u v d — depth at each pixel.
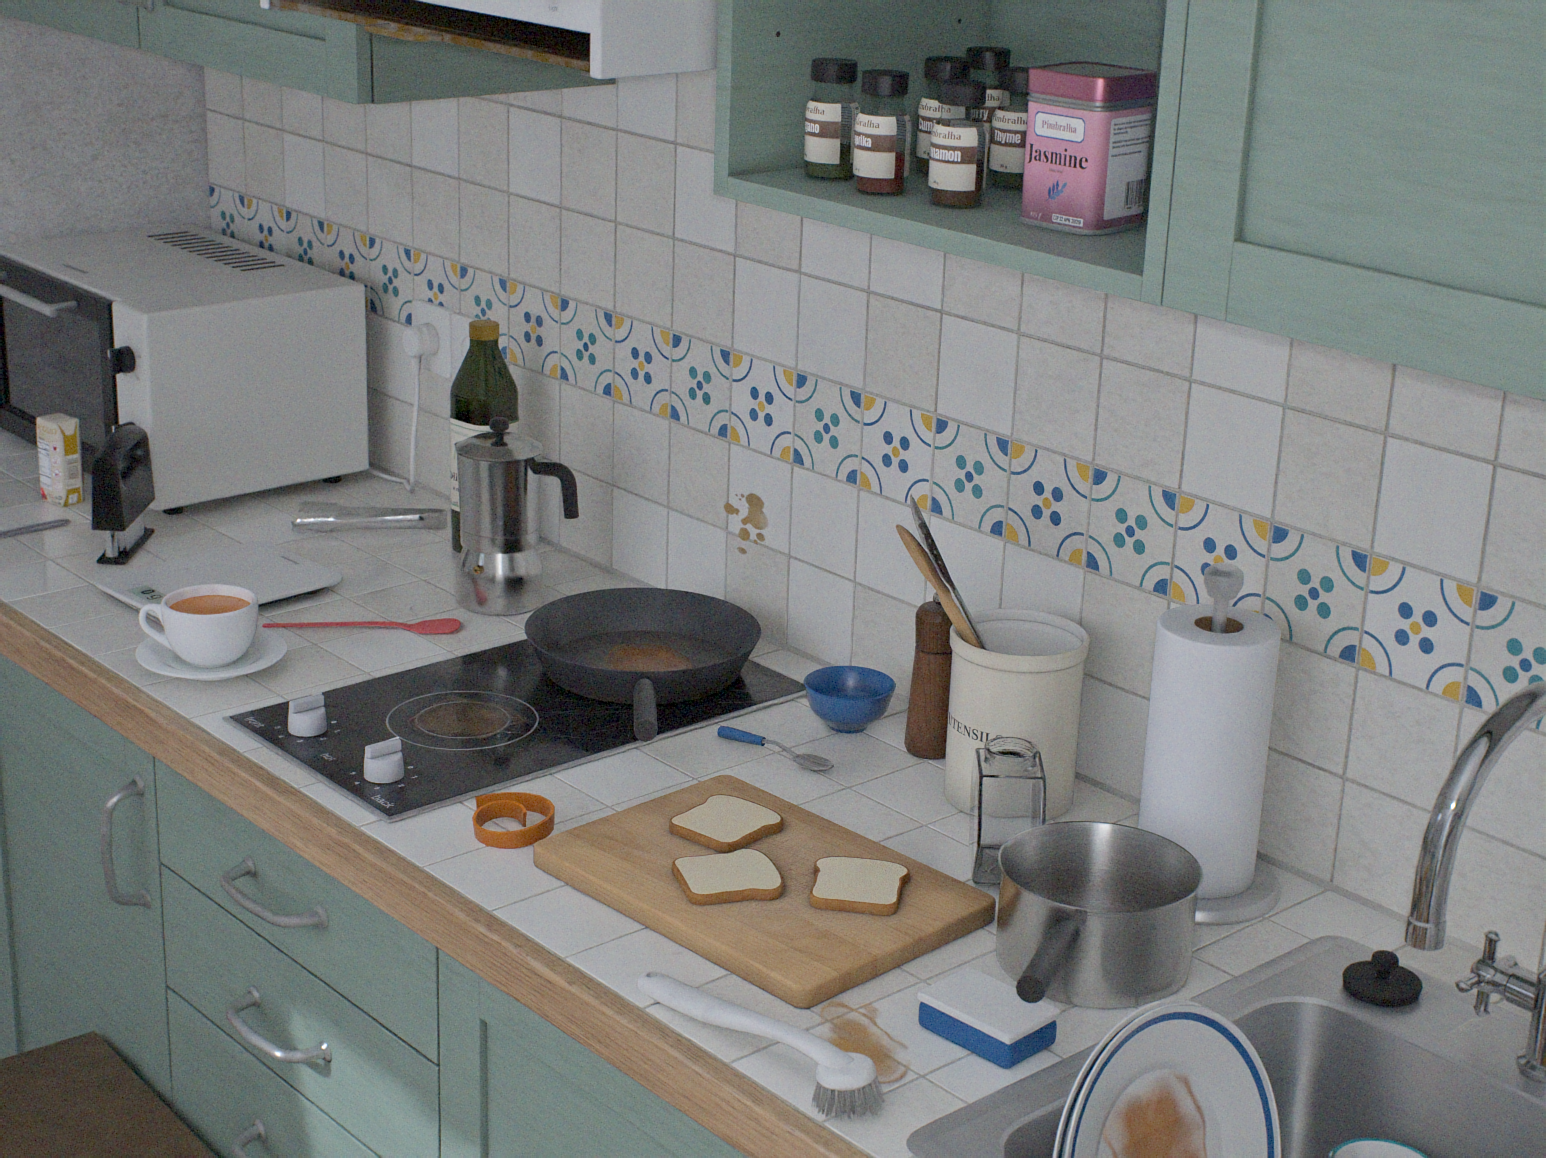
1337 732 2.016
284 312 2.886
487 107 2.760
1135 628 2.165
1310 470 1.984
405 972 2.092
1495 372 1.468
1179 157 1.617
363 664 2.458
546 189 2.705
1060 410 2.181
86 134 3.160
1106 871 1.970
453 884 2.004
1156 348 2.083
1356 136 1.519
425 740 2.268
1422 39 1.470
